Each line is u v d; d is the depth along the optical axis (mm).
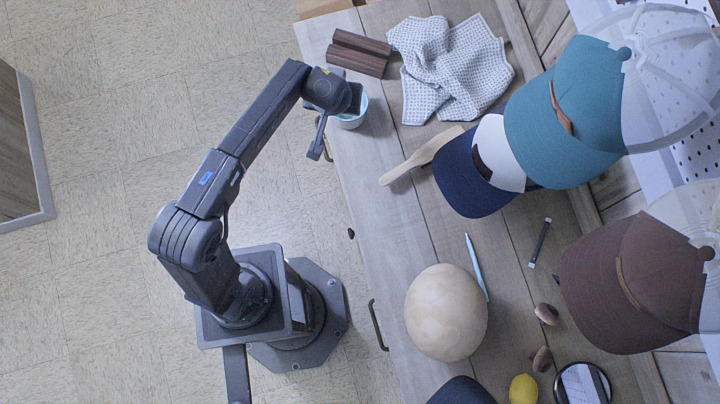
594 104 665
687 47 657
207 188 775
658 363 1137
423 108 1298
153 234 752
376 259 1250
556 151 779
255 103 861
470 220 1267
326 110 952
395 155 1297
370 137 1306
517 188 1077
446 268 1112
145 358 2084
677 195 652
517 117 813
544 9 1189
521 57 1315
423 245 1256
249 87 2293
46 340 2098
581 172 777
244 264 1213
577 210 1252
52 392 2061
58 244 2169
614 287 734
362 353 2086
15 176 1981
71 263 2154
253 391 2061
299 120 2265
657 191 938
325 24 1362
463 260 1249
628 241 665
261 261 1238
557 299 1232
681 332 694
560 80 695
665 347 1092
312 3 2102
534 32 1266
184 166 2229
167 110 2275
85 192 2209
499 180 1064
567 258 787
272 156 2236
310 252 2160
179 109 2276
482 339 1216
